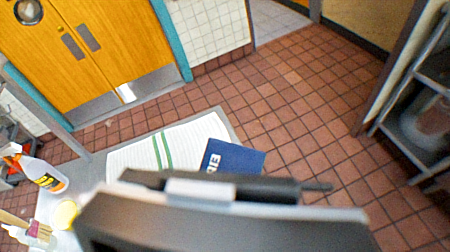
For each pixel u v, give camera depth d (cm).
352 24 82.8
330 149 78.3
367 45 75.3
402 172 39.0
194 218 5.5
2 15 159.2
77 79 207.9
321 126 89.3
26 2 589.5
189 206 6.0
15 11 156.9
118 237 5.7
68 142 68.0
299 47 129.9
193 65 182.2
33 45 181.3
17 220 36.2
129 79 205.2
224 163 12.2
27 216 204.2
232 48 163.9
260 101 133.4
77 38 176.8
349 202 56.0
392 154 46.2
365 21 69.2
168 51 179.7
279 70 134.7
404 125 38.3
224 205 5.3
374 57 71.6
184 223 5.4
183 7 143.7
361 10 68.8
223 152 12.3
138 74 200.3
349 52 90.1
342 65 92.0
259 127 123.1
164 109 192.3
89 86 213.7
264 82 139.5
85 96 223.4
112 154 71.0
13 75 197.5
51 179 68.4
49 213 70.3
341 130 77.0
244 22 143.6
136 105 219.2
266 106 127.6
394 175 41.9
